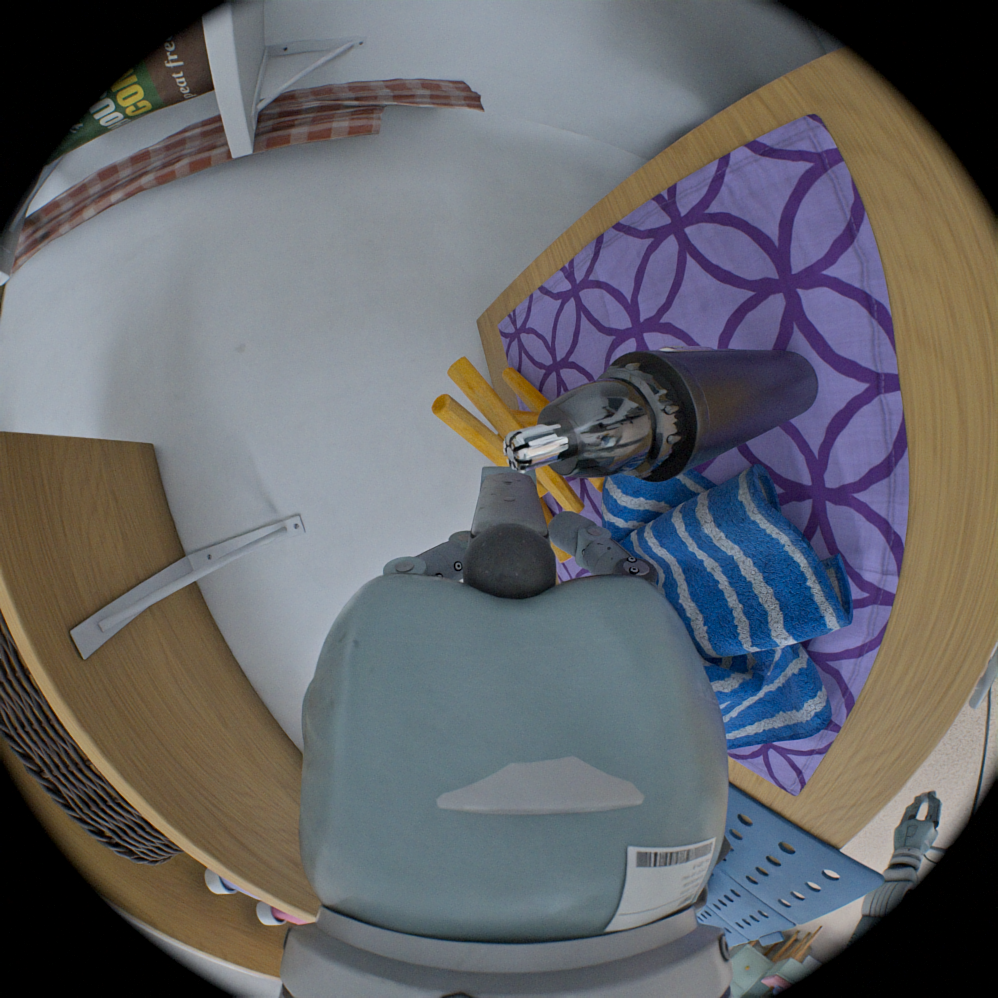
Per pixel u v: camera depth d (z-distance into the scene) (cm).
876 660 7.9
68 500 10.2
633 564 10.5
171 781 10.2
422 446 36.3
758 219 8.1
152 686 13.7
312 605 32.6
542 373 26.7
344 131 20.2
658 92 26.7
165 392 23.3
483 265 36.7
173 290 21.5
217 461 27.0
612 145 43.6
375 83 19.0
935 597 5.4
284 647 31.3
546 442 5.1
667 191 10.9
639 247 14.1
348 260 30.1
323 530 32.7
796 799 11.2
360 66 17.5
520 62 22.1
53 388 14.7
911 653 6.2
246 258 24.9
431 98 22.3
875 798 5.9
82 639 8.6
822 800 9.2
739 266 10.0
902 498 6.7
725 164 7.7
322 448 31.9
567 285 20.2
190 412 25.0
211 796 12.9
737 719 14.6
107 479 15.1
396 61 18.5
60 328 13.6
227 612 28.3
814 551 10.0
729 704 14.3
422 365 35.3
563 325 22.3
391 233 31.5
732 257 10.1
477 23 14.1
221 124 12.8
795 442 10.8
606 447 5.1
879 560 7.9
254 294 26.3
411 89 20.6
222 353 25.8
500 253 37.4
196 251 21.7
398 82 19.9
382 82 19.3
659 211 11.9
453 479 38.2
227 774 16.5
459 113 31.2
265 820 16.8
